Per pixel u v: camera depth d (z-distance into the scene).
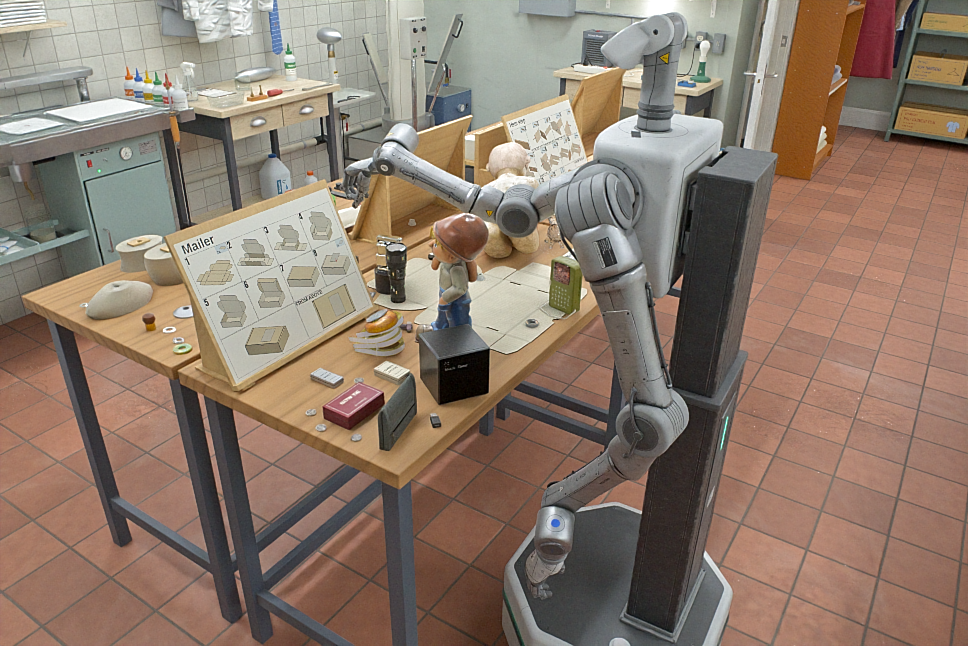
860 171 5.916
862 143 6.695
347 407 1.421
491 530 2.365
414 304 1.861
